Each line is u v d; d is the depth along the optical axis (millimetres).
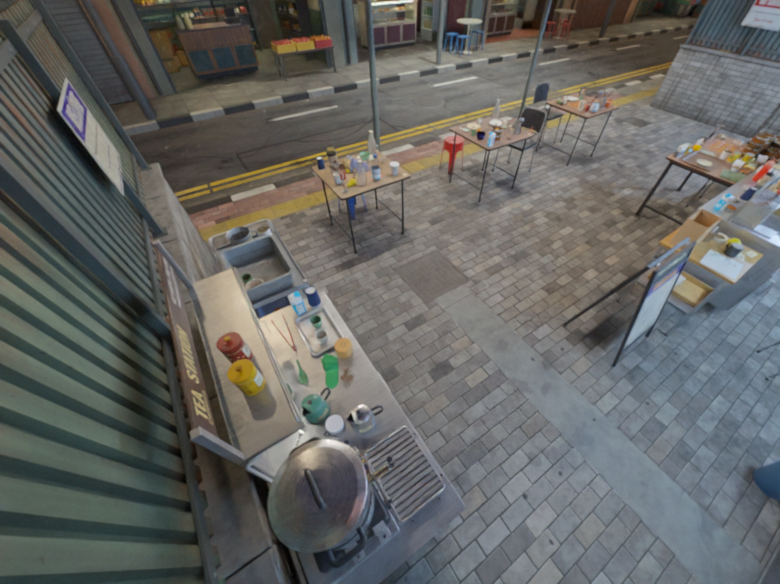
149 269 1559
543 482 2034
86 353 809
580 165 4896
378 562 1102
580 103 4328
